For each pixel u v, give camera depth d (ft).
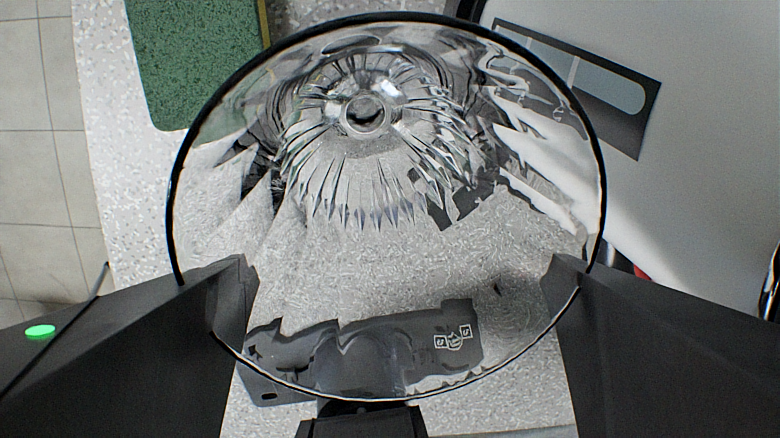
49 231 4.068
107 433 0.179
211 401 0.301
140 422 0.208
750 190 0.288
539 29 0.557
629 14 0.418
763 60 0.281
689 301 0.238
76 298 4.489
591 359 0.296
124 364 0.198
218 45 0.697
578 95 0.481
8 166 3.683
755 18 0.294
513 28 0.613
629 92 0.405
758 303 0.294
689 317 0.212
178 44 0.686
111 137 0.845
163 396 0.234
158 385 0.229
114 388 0.188
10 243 4.067
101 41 0.753
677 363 0.193
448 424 1.401
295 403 1.273
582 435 0.301
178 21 0.668
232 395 1.233
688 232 0.358
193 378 0.274
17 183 3.778
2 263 4.164
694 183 0.340
